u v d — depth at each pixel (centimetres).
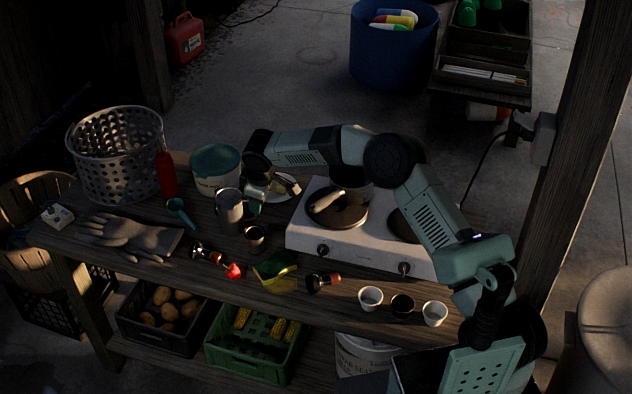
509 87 316.3
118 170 170.7
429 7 381.6
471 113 346.9
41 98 345.2
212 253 161.2
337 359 193.7
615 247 272.9
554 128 149.5
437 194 99.1
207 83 389.9
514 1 375.6
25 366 224.0
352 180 176.0
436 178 103.3
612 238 277.6
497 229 283.5
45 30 333.9
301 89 382.4
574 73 137.1
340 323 147.8
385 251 156.3
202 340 210.6
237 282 158.0
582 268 263.1
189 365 204.2
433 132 344.8
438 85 324.6
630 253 269.6
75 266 183.0
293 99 373.2
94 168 169.9
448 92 319.8
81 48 371.9
